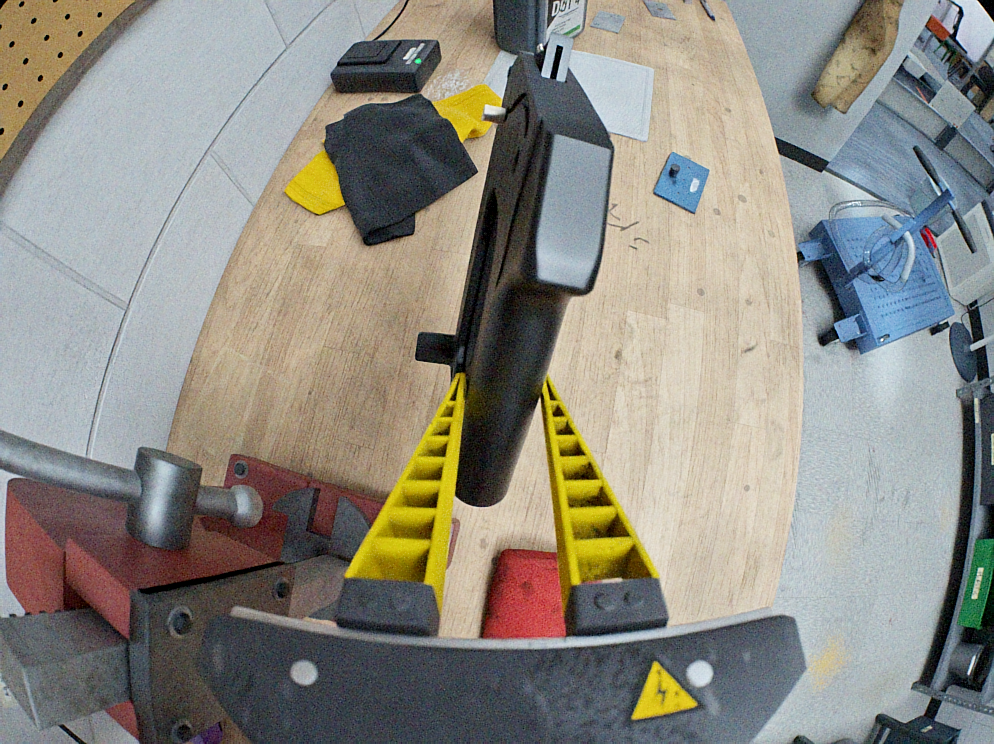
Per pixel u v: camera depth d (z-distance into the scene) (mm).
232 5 281
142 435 367
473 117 478
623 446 382
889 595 1028
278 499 346
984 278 1017
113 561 93
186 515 138
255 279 448
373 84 498
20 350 192
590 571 111
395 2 605
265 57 381
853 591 1062
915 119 1588
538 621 313
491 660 74
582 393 396
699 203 442
